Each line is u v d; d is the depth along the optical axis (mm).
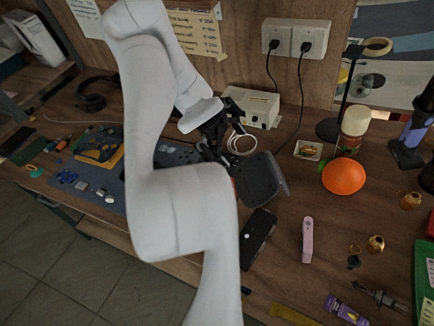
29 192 1281
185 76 489
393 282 631
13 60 1333
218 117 557
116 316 1404
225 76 1062
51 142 1076
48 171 1012
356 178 692
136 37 384
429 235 662
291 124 958
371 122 906
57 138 1089
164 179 272
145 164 292
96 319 1414
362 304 614
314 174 823
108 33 415
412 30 1137
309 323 1106
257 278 676
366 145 856
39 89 1266
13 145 1114
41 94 1839
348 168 695
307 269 670
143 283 1476
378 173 793
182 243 266
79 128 1132
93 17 1144
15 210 1918
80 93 1247
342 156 773
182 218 258
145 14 411
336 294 631
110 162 978
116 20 420
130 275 1514
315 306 623
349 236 701
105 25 422
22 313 1504
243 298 1195
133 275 1511
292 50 817
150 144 322
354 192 724
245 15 851
